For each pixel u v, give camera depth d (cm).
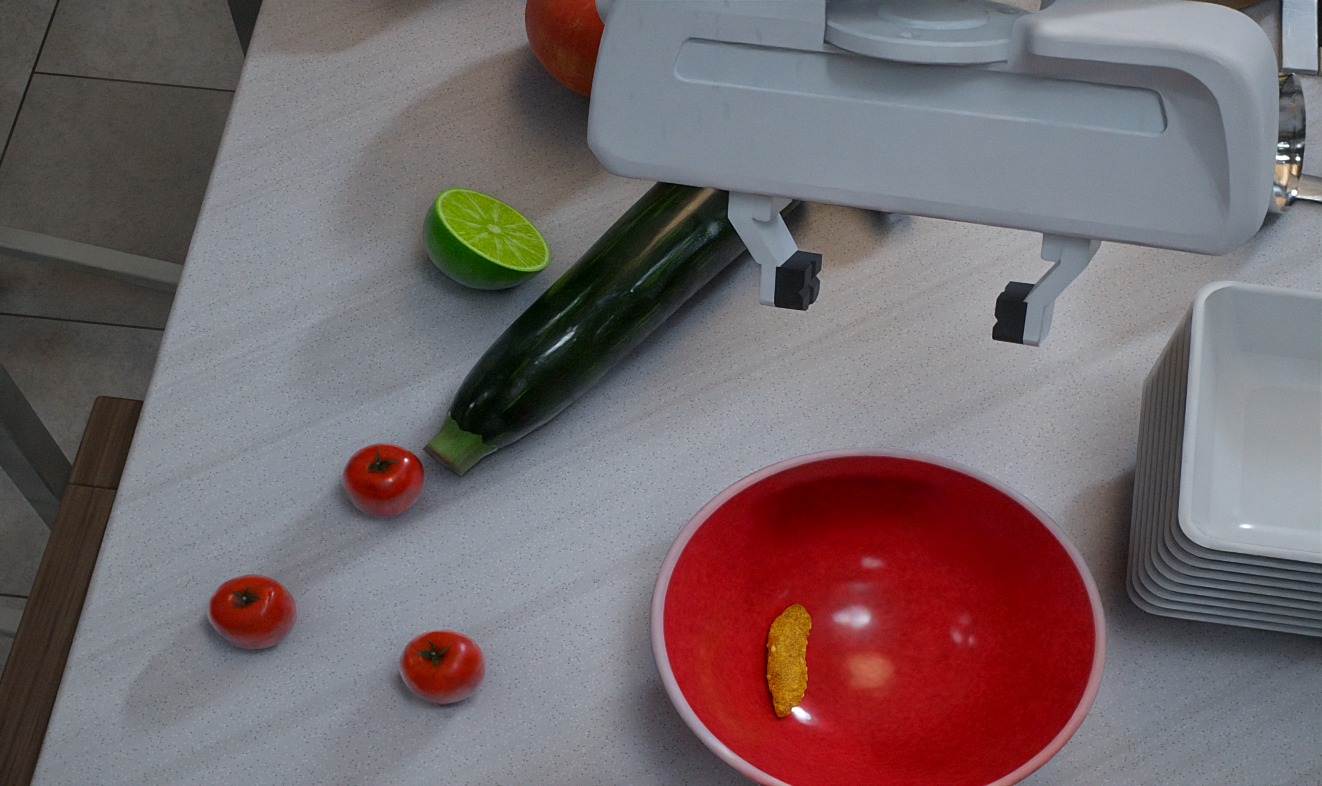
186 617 76.3
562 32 82.2
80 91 198.0
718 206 80.1
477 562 77.5
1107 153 58.8
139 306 186.7
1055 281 62.1
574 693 75.1
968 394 81.3
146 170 193.7
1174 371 72.2
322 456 79.5
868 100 60.9
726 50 61.7
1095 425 80.7
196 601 76.6
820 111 61.3
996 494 72.4
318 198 85.2
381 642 75.9
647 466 79.6
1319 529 70.0
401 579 77.2
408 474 76.5
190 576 77.1
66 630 90.6
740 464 79.7
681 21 61.5
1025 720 69.9
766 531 73.5
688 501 78.9
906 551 74.9
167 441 79.7
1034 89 58.9
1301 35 89.7
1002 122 59.5
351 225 84.6
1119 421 80.8
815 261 66.0
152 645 75.7
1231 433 71.5
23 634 90.4
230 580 74.6
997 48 58.2
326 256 83.9
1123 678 75.8
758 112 62.0
